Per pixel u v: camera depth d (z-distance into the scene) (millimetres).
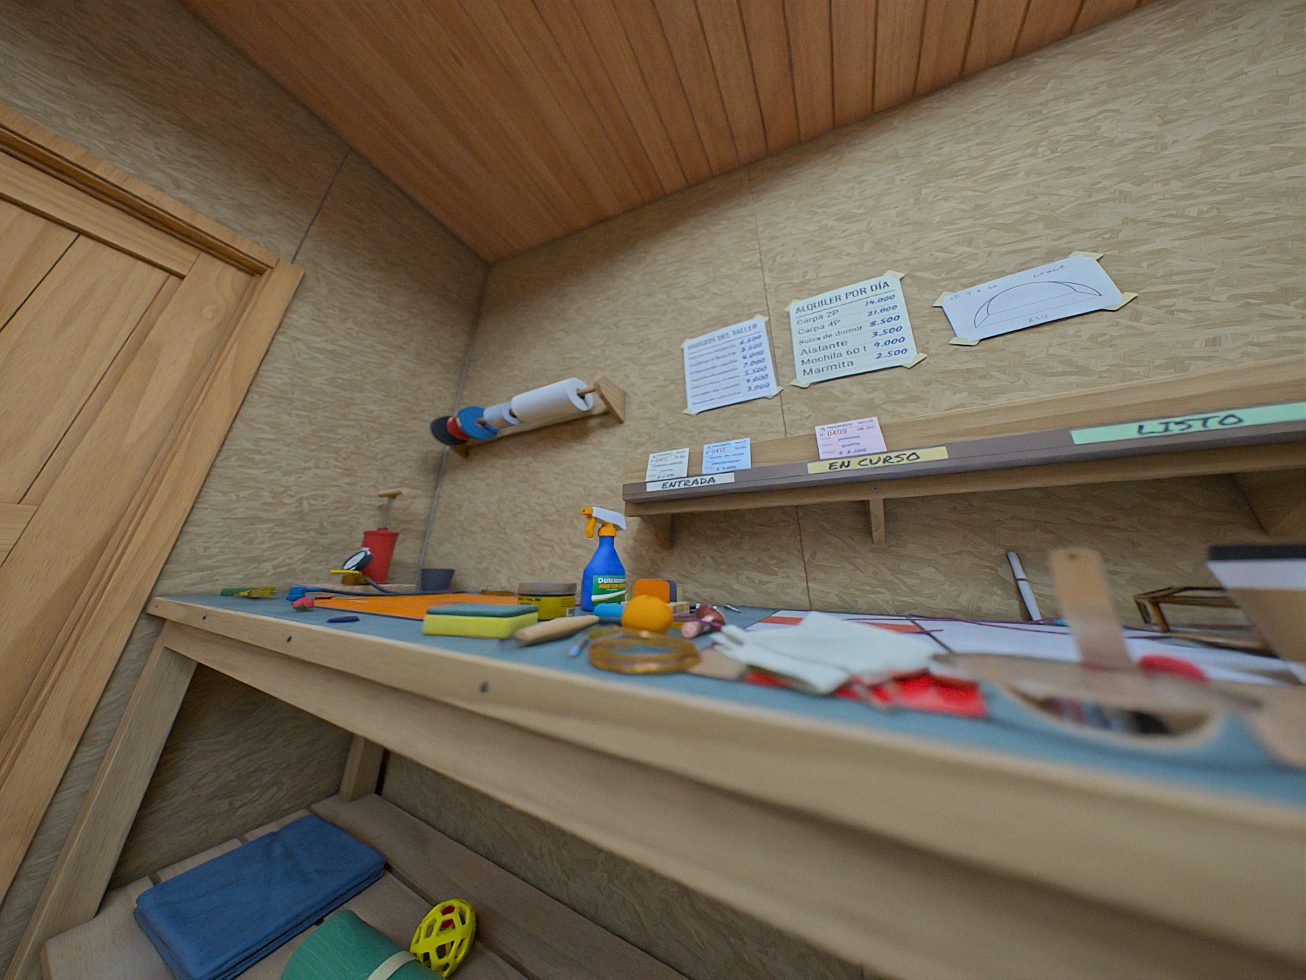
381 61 998
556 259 1458
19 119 710
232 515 880
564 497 1013
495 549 1085
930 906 140
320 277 1125
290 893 623
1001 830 119
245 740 840
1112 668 189
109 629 705
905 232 770
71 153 756
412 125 1156
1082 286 588
